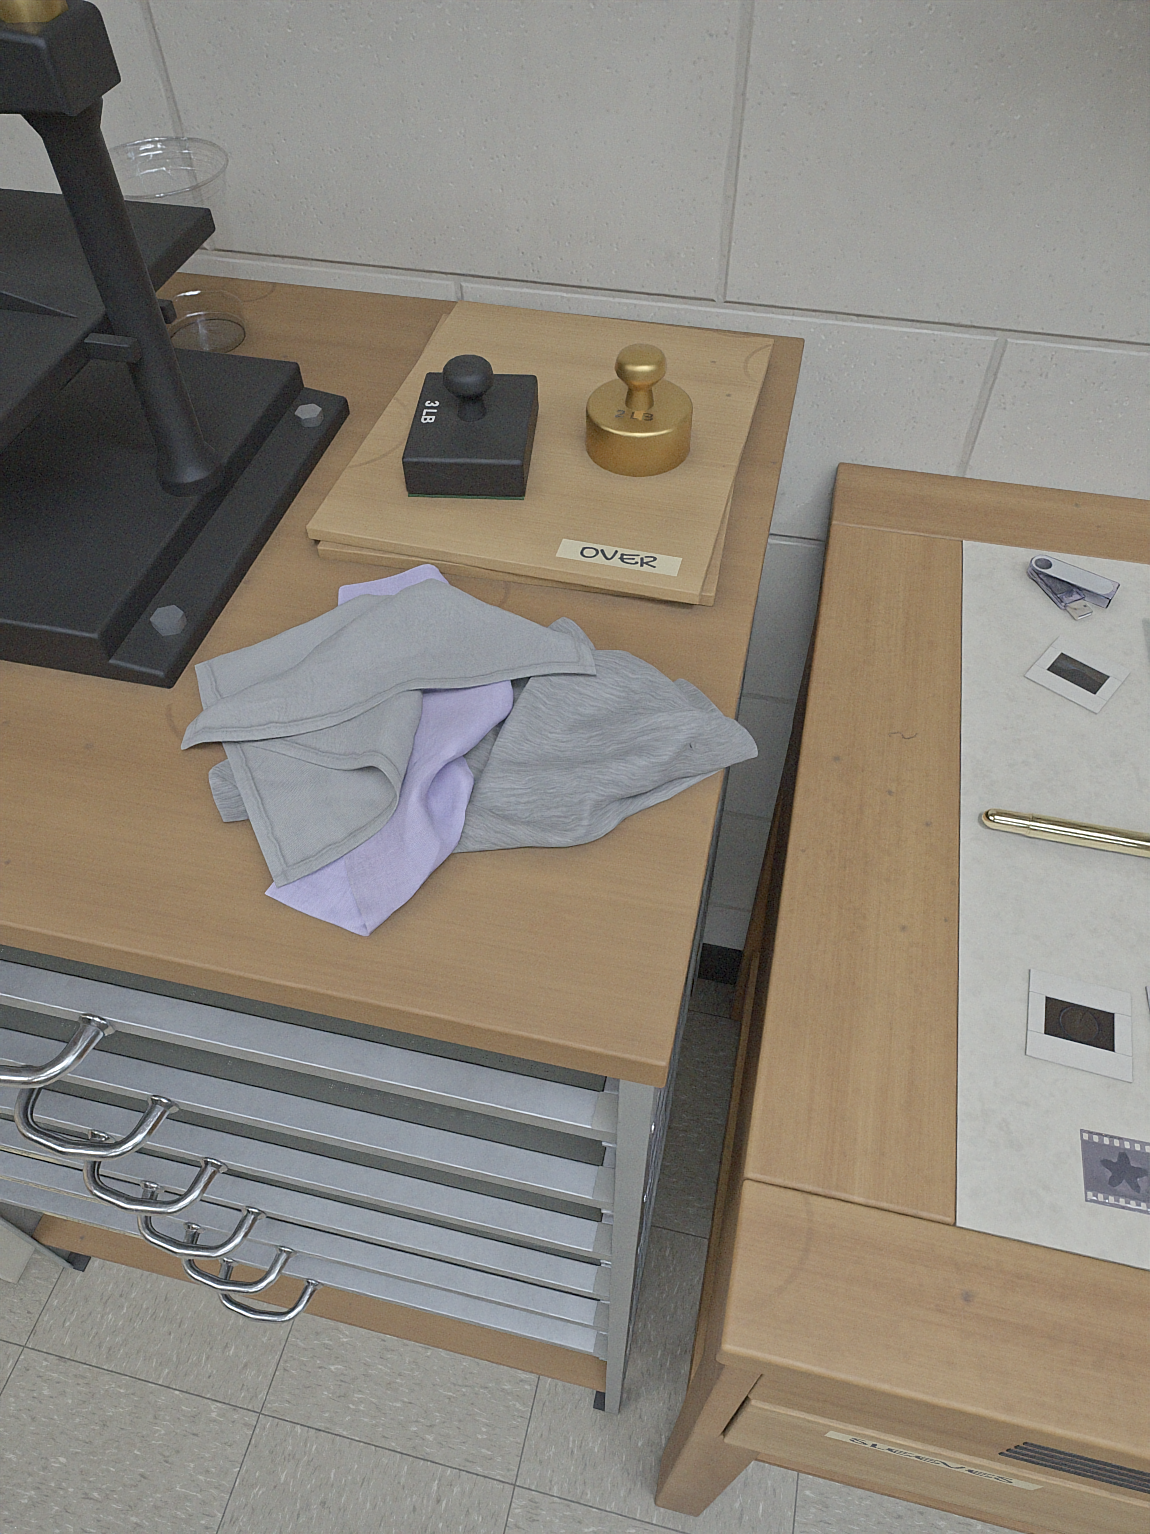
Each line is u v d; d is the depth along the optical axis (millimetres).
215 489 630
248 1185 859
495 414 642
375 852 479
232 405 673
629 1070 440
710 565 608
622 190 734
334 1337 1269
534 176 740
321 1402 1227
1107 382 759
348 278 832
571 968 457
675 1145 1407
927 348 770
